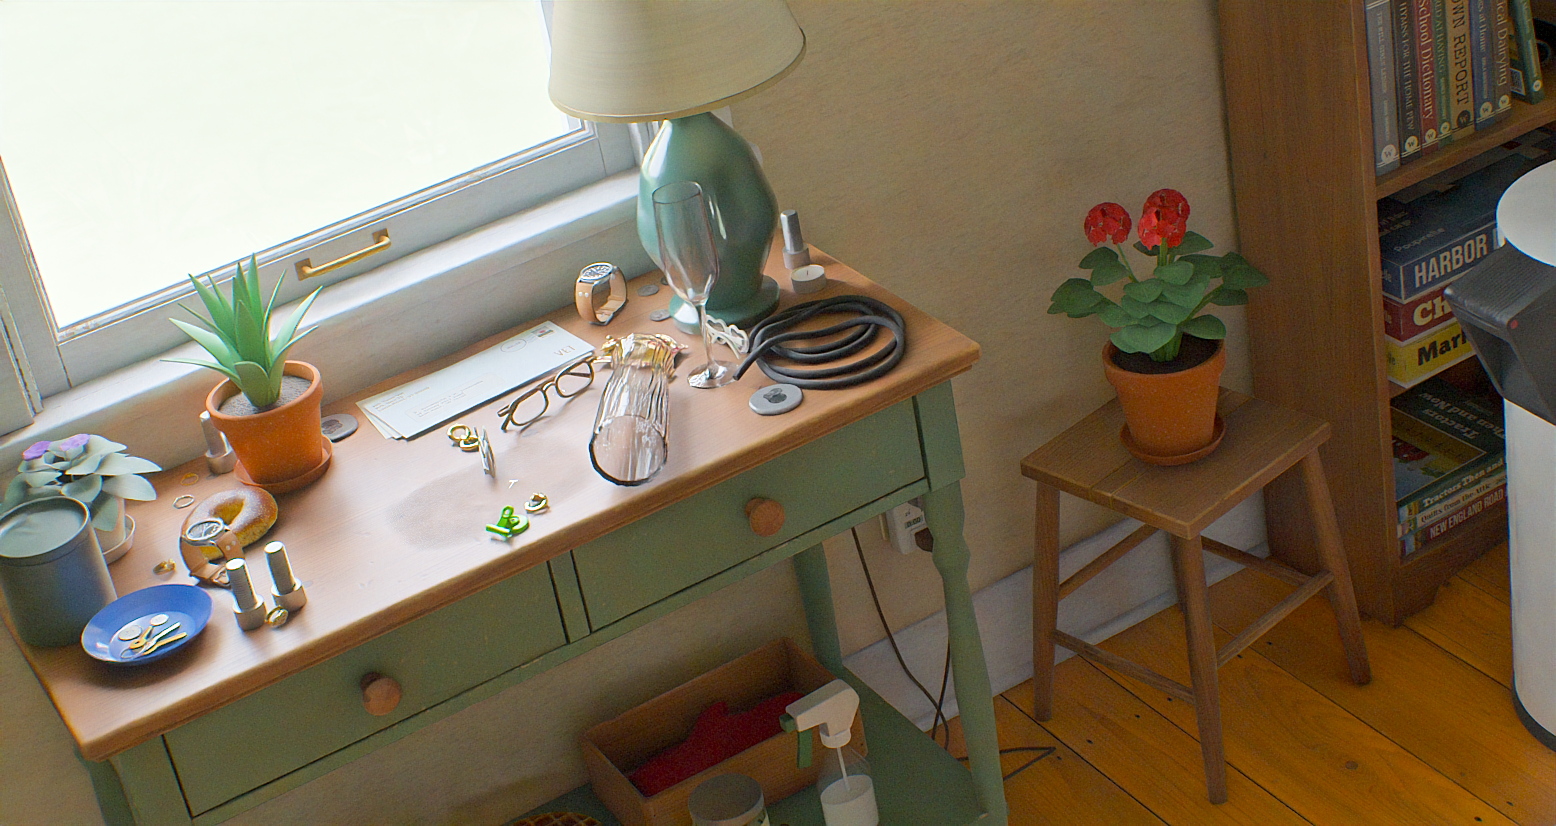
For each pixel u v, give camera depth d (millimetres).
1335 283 3281
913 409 2703
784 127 3038
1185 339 3189
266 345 2614
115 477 2578
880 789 3047
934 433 2721
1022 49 3177
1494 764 3188
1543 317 2841
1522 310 2822
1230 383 3558
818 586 3199
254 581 2507
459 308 2879
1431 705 3312
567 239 2888
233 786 2437
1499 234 2959
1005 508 3425
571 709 3173
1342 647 3454
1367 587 3483
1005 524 3434
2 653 2758
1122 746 3349
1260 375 3518
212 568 2529
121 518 2592
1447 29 3171
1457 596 3509
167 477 2729
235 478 2701
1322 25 3101
